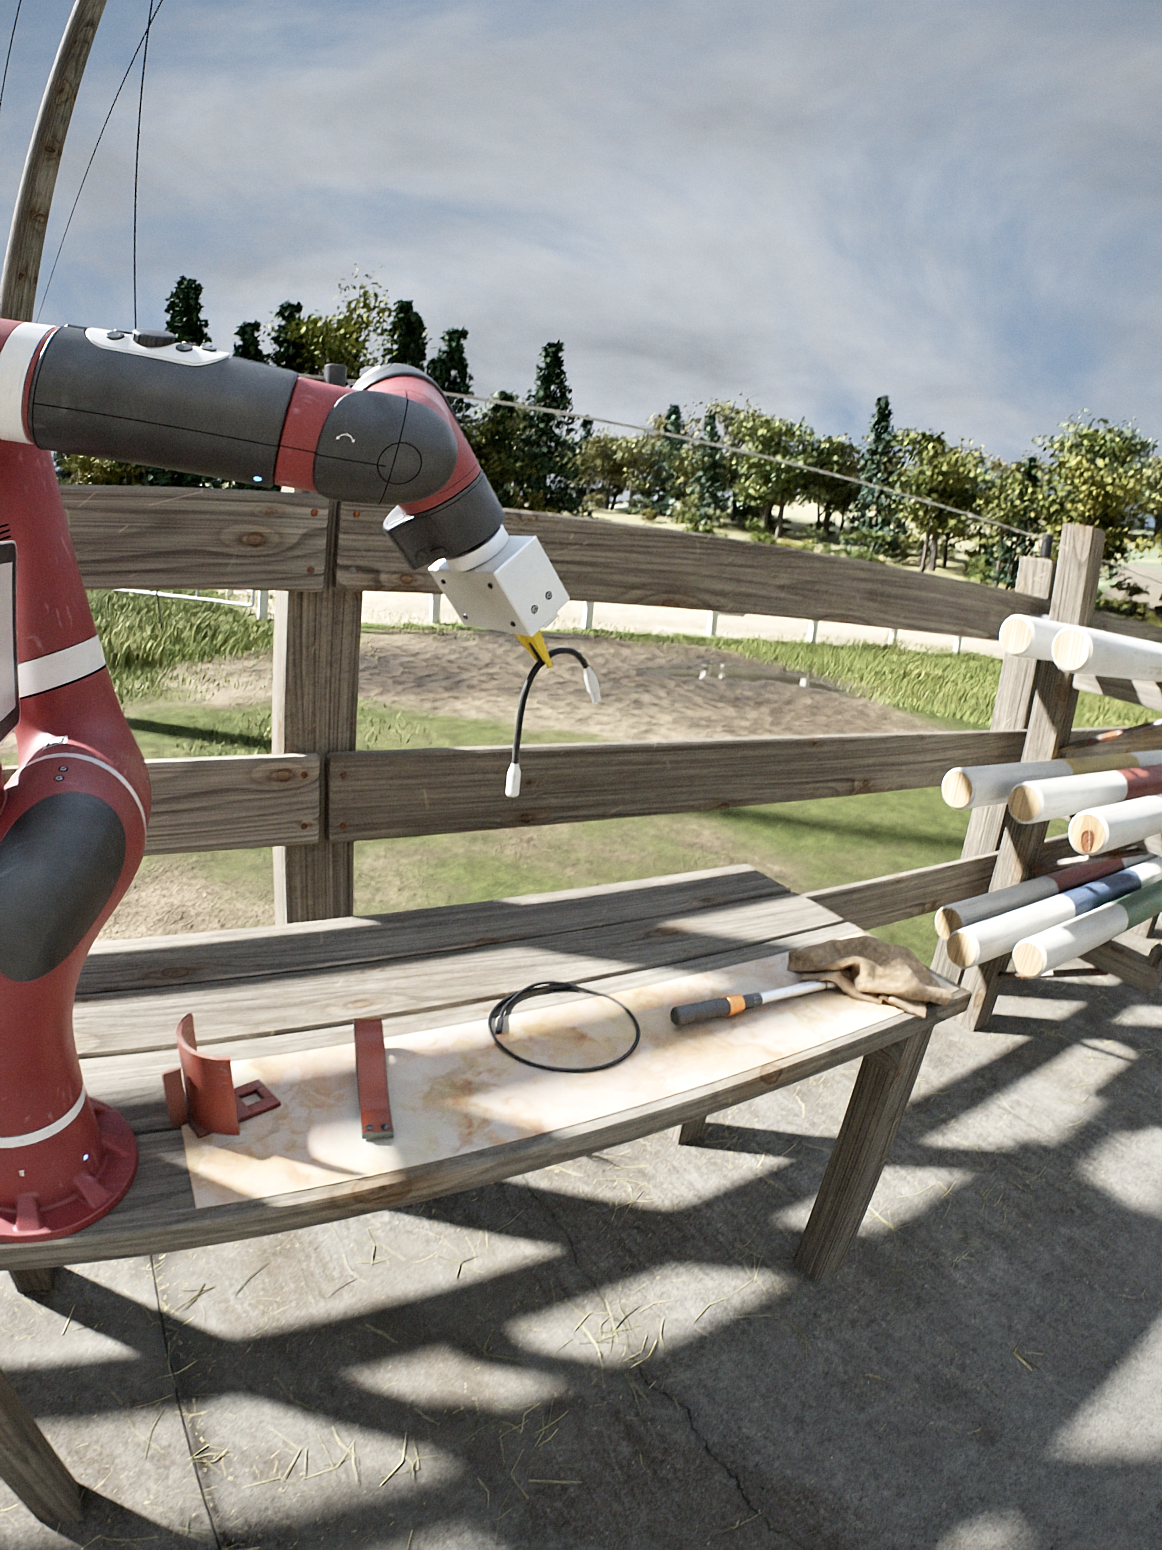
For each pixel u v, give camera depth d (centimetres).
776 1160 159.7
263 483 53.2
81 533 90.2
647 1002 105.7
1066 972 190.5
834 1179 123.4
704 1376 106.3
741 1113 175.2
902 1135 168.4
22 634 61.8
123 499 91.7
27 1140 54.0
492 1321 114.6
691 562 137.6
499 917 126.5
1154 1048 202.9
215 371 47.7
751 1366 108.2
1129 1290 116.0
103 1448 76.3
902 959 112.1
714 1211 144.1
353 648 115.8
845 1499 82.6
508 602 73.4
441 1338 110.0
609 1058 92.5
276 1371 98.1
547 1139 77.8
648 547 132.5
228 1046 85.2
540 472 3838.5
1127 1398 91.3
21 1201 53.6
